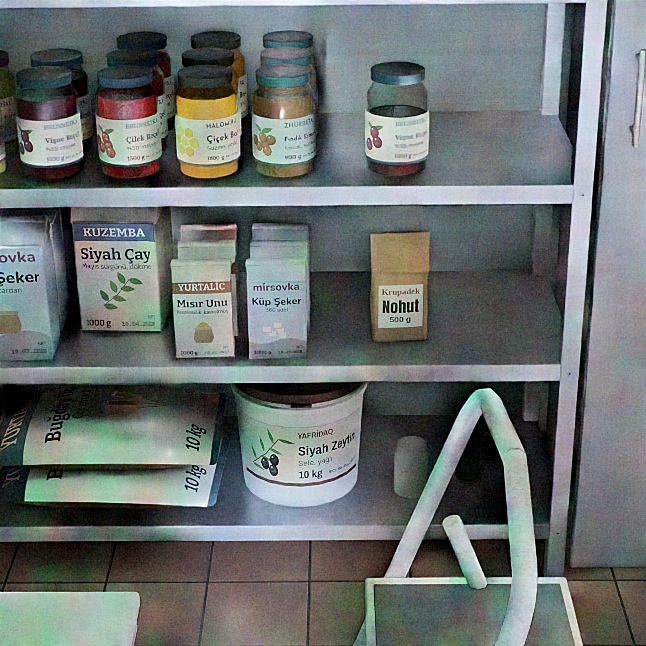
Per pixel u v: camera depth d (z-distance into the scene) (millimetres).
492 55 2786
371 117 2432
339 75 2806
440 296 2859
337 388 2689
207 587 2808
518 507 1298
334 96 2824
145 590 2799
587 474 2737
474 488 2850
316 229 2948
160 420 2773
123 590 2800
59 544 2948
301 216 2936
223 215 2936
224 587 2805
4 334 2587
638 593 2773
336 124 2759
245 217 2937
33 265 2534
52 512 2786
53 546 2941
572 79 2766
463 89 2816
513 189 2433
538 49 2780
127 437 2730
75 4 2301
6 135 2566
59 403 2831
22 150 2457
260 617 2716
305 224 2711
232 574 2845
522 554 1245
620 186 2482
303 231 2703
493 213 2930
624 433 2697
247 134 2707
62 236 2753
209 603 2758
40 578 2839
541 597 1626
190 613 2730
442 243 2959
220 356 2612
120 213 2625
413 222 2939
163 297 2705
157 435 2739
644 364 2633
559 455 2659
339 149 2618
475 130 2715
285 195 2441
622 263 2545
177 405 2836
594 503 2766
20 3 2301
